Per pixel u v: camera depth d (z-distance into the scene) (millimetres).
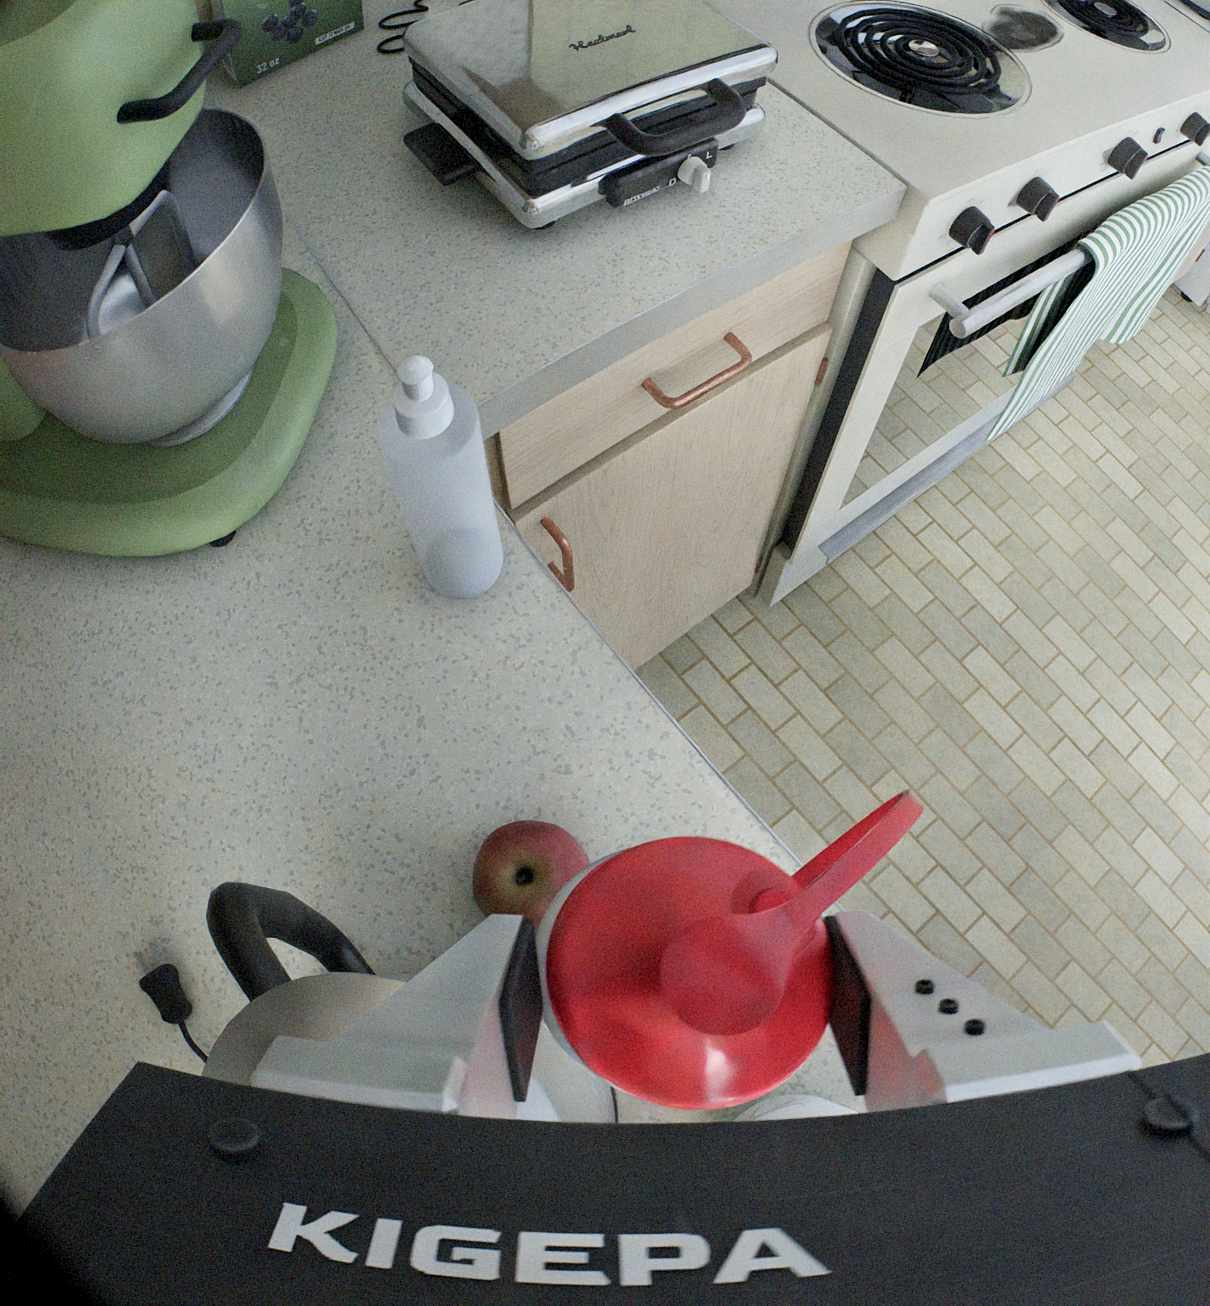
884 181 751
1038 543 1743
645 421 823
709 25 640
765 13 852
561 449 752
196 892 408
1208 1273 57
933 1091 97
